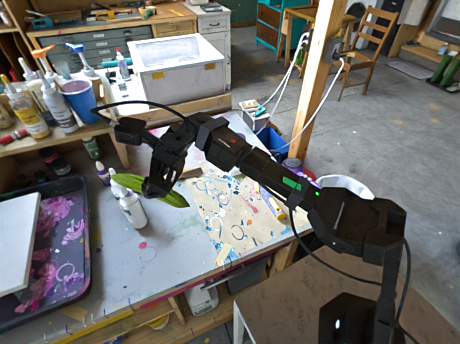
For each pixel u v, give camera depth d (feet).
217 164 1.261
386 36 8.645
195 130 1.317
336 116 9.125
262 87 10.783
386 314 1.458
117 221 2.549
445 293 4.716
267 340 1.973
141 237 2.417
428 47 12.547
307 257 2.466
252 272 3.668
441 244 5.442
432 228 5.731
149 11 7.816
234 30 16.761
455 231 5.674
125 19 7.465
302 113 4.838
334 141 8.059
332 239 1.137
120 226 2.506
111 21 7.353
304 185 1.275
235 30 16.761
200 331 3.857
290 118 9.031
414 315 2.097
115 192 2.334
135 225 2.419
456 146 7.874
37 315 1.862
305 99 4.628
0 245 2.072
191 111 3.925
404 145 7.910
